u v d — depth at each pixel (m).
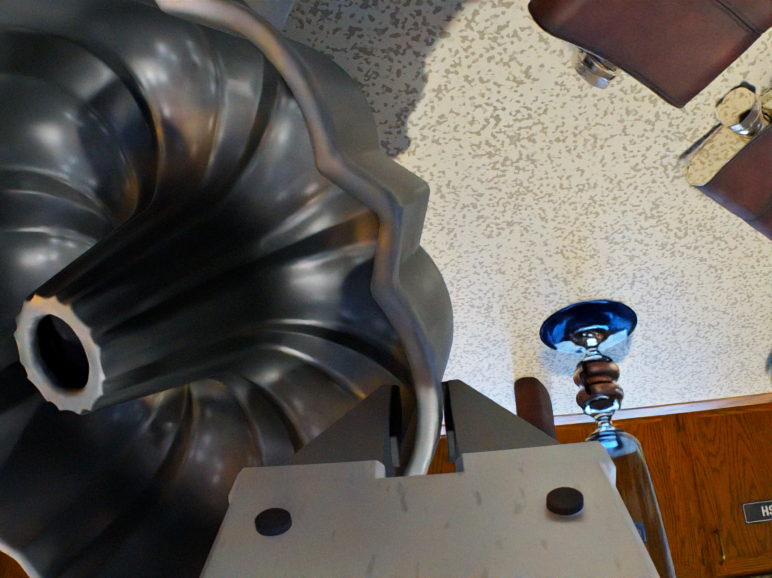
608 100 0.330
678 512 1.969
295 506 0.115
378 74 0.318
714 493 1.981
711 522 1.932
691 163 0.351
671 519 1.965
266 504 0.116
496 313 0.495
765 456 2.021
